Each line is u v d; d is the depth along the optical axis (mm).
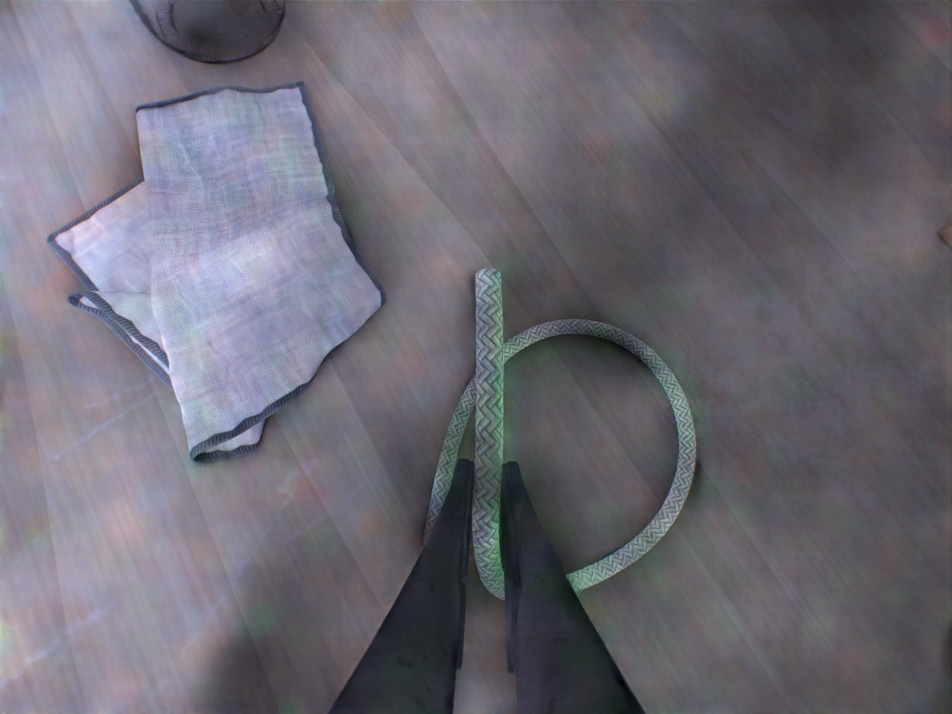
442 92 281
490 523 129
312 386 228
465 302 247
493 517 129
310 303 225
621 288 257
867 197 289
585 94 291
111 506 206
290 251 231
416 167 266
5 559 197
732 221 276
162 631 195
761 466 237
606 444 233
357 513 214
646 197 275
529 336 236
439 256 252
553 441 231
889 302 270
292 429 221
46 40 266
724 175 284
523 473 226
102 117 256
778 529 229
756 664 212
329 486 216
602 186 274
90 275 230
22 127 250
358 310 227
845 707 211
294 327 220
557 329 238
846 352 259
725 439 239
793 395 249
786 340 258
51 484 206
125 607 196
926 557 232
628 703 57
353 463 220
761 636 216
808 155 294
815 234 278
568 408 236
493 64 291
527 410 234
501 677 202
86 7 275
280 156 252
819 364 256
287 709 192
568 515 222
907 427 250
